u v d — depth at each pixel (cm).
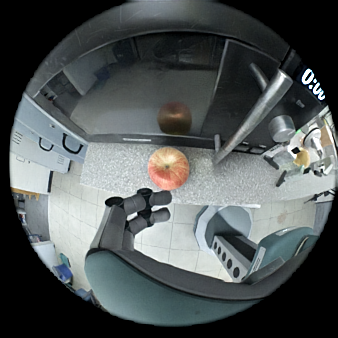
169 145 24.3
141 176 24.6
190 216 102.7
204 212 85.3
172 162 18.7
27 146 46.3
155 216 9.3
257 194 21.9
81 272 74.5
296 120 8.8
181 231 98.7
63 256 79.3
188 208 105.0
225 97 10.1
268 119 11.1
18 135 31.0
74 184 116.3
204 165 24.6
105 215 6.1
